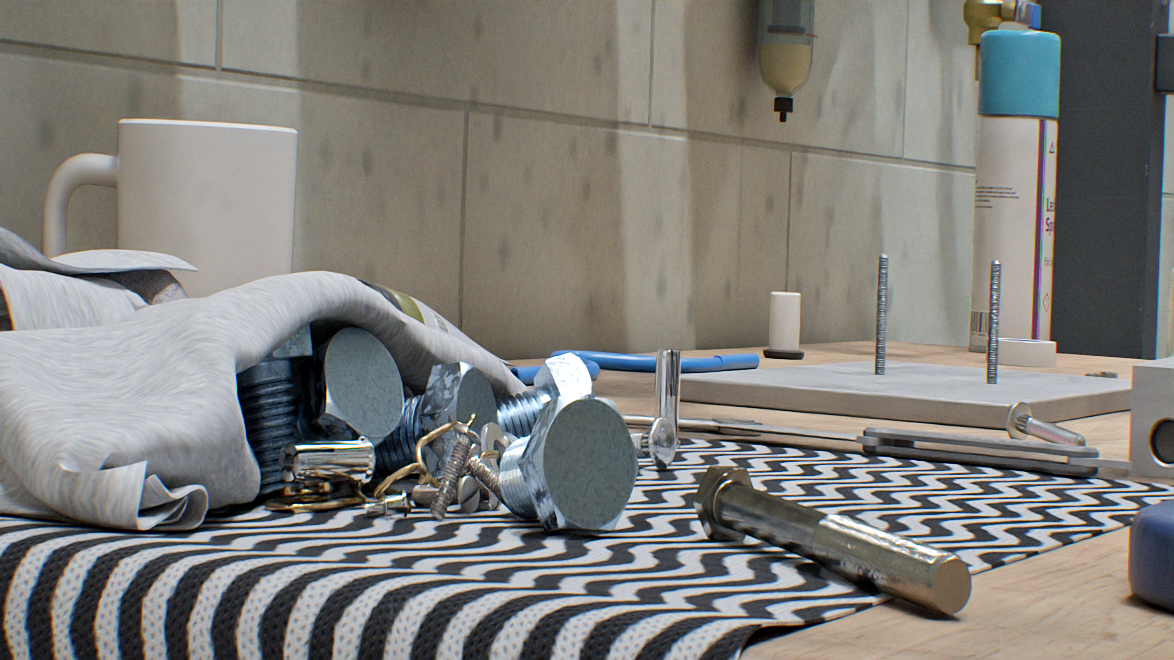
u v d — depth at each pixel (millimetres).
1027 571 674
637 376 1435
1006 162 1942
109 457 631
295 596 575
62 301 815
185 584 589
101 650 595
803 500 809
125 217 1079
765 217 1883
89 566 603
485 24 1494
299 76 1321
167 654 587
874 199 2086
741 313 1851
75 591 602
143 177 1069
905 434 983
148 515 638
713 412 1189
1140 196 2409
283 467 714
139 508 638
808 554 640
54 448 629
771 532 659
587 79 1615
